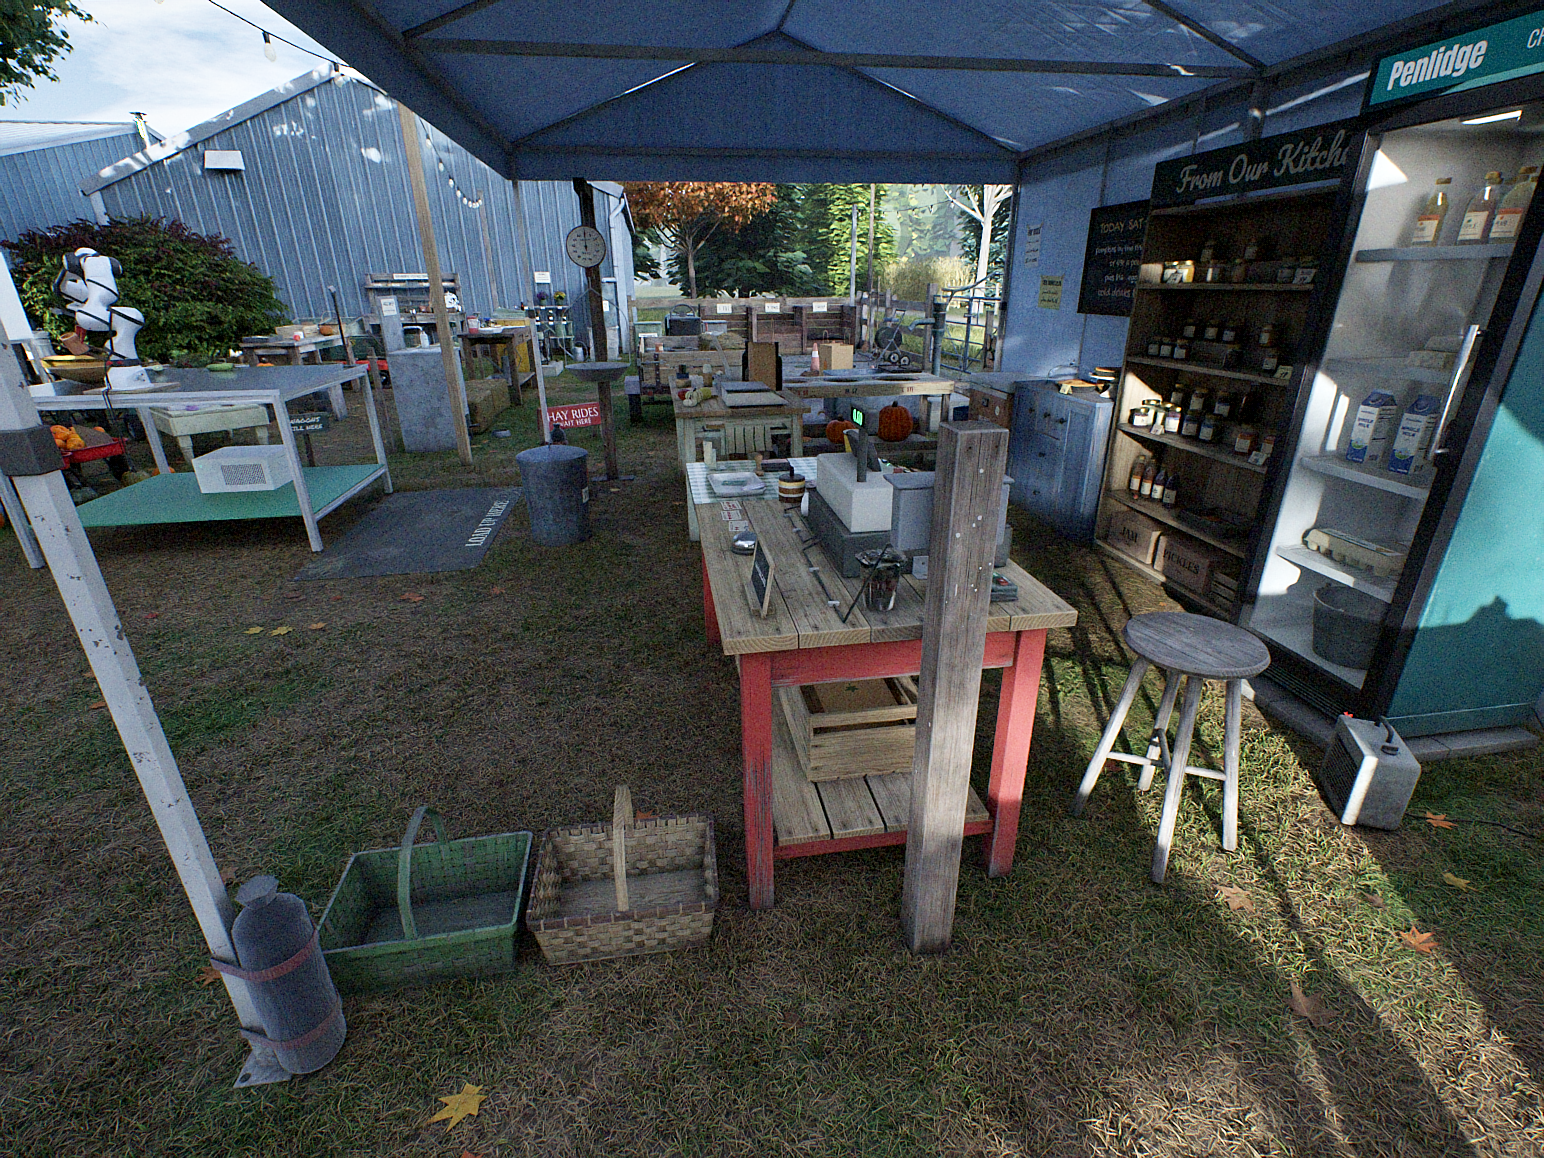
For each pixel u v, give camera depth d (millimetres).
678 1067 1394
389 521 4625
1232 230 3333
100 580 1047
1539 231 1695
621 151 4833
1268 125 3178
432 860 1745
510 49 2702
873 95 4991
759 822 1645
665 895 1785
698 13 3749
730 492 2329
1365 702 2205
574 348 14009
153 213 13103
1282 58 3090
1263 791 2124
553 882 1746
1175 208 3252
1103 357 4458
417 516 4719
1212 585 3224
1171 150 3768
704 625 3165
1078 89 3987
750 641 1422
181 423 6000
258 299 11612
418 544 4214
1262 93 3179
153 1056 1417
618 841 1539
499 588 3592
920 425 5826
